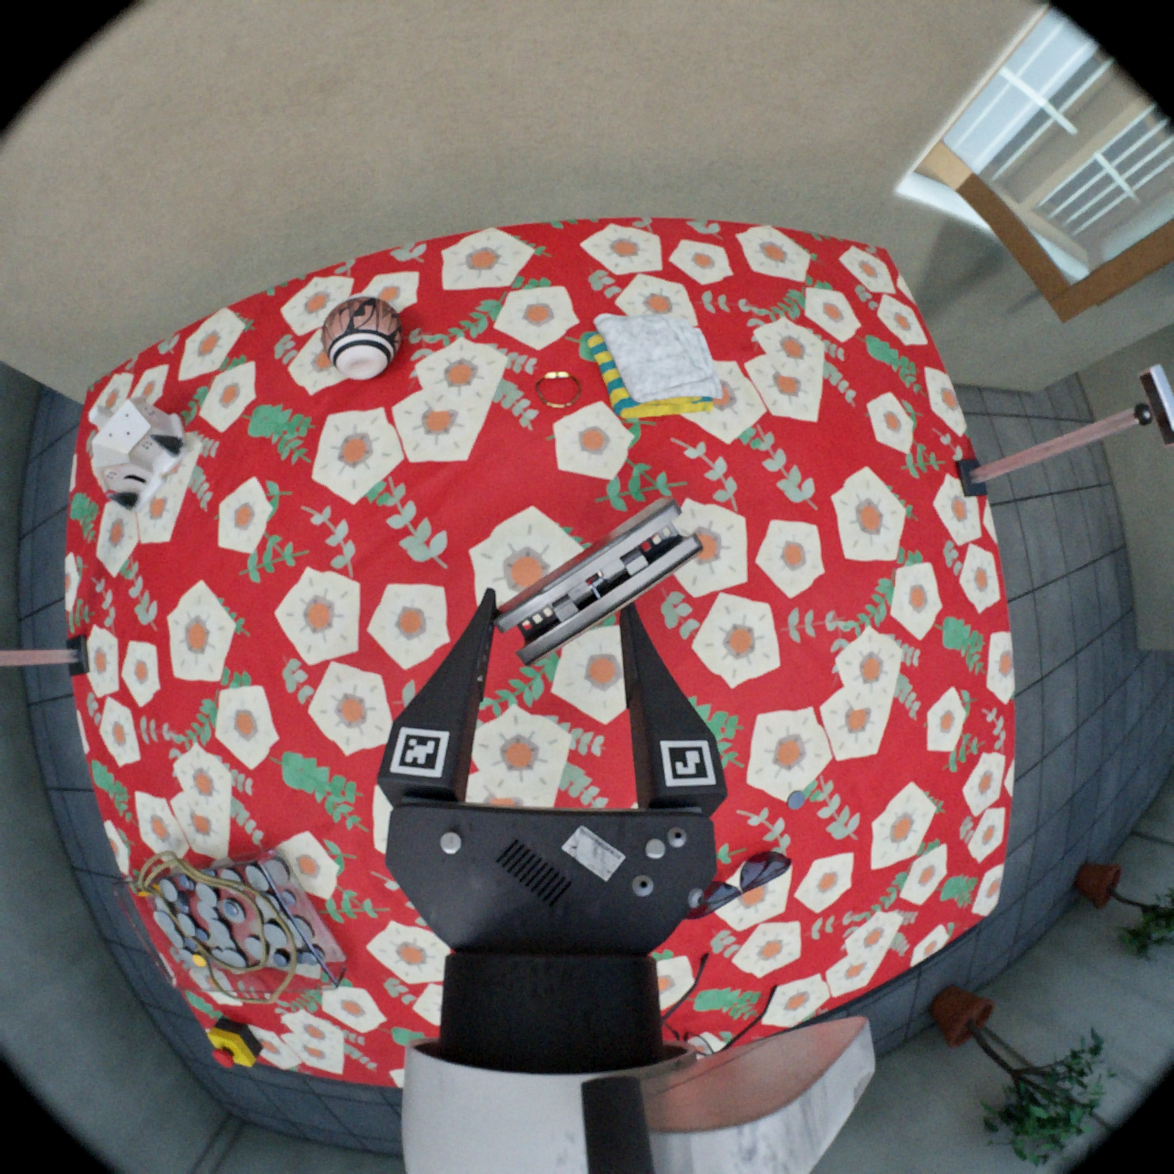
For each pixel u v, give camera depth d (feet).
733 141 1.519
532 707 1.532
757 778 1.580
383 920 1.417
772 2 0.634
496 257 1.641
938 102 0.933
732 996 1.505
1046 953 4.162
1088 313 2.531
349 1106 3.476
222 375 1.502
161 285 1.369
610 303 1.664
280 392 1.524
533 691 1.536
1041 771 4.785
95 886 3.363
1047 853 4.742
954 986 4.354
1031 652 4.863
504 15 0.724
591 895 0.327
